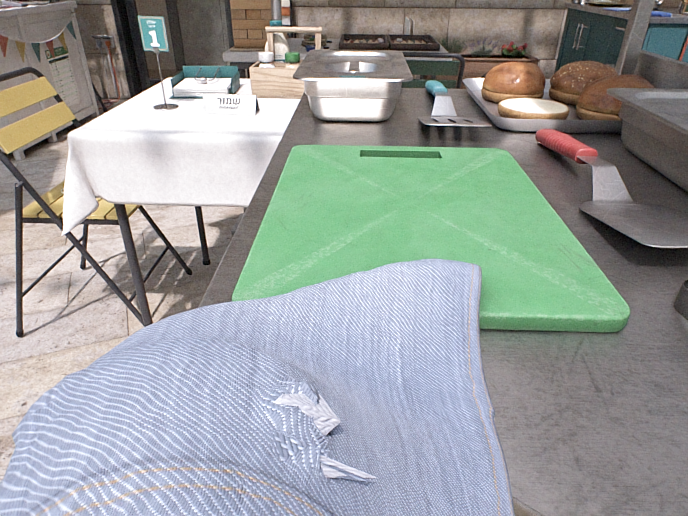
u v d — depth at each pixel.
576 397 0.258
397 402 0.237
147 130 1.234
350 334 0.272
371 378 0.250
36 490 0.107
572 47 3.753
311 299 0.281
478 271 0.306
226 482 0.103
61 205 1.551
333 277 0.335
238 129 1.250
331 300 0.283
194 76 1.679
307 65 0.737
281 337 0.253
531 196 0.456
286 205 0.435
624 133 0.592
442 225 0.403
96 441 0.113
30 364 1.587
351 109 0.693
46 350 1.645
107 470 0.104
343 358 0.257
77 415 0.124
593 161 0.503
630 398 0.258
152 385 0.131
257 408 0.130
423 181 0.486
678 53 2.802
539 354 0.287
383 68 0.772
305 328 0.266
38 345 1.666
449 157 0.548
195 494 0.098
